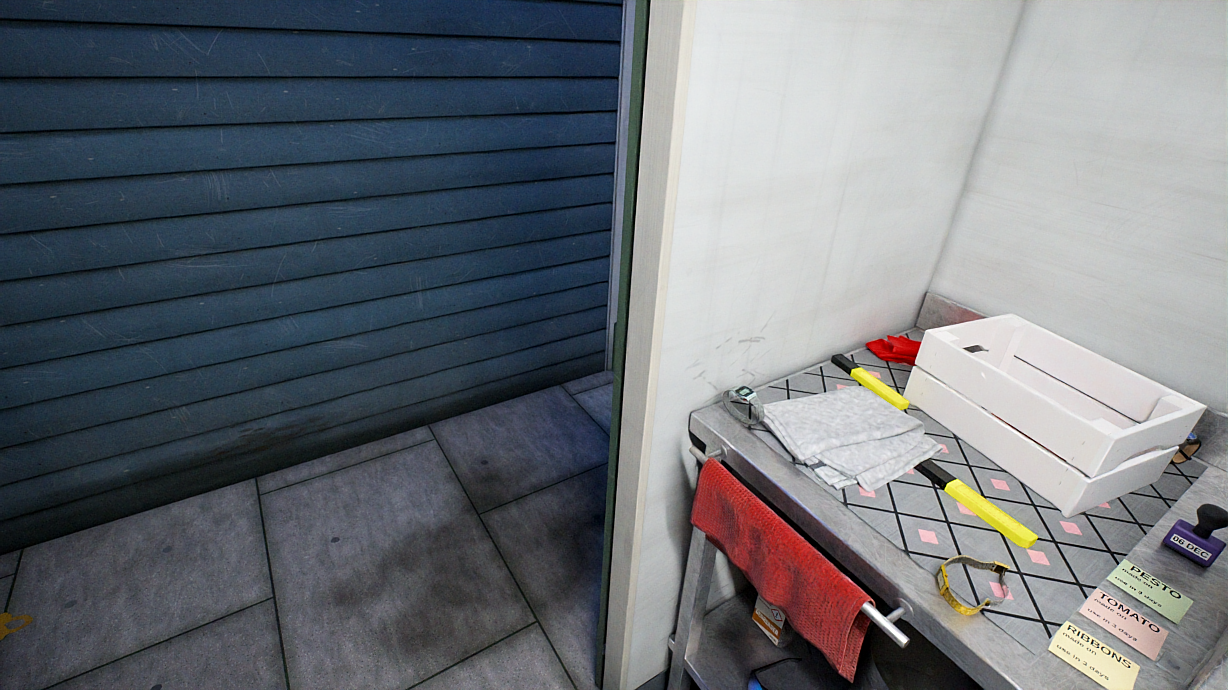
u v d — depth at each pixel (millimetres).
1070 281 1101
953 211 1245
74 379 1620
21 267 1459
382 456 2164
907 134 1033
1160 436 839
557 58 1993
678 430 1031
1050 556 781
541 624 1614
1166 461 901
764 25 755
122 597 1610
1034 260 1144
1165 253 978
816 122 889
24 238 1442
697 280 892
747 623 1391
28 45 1307
